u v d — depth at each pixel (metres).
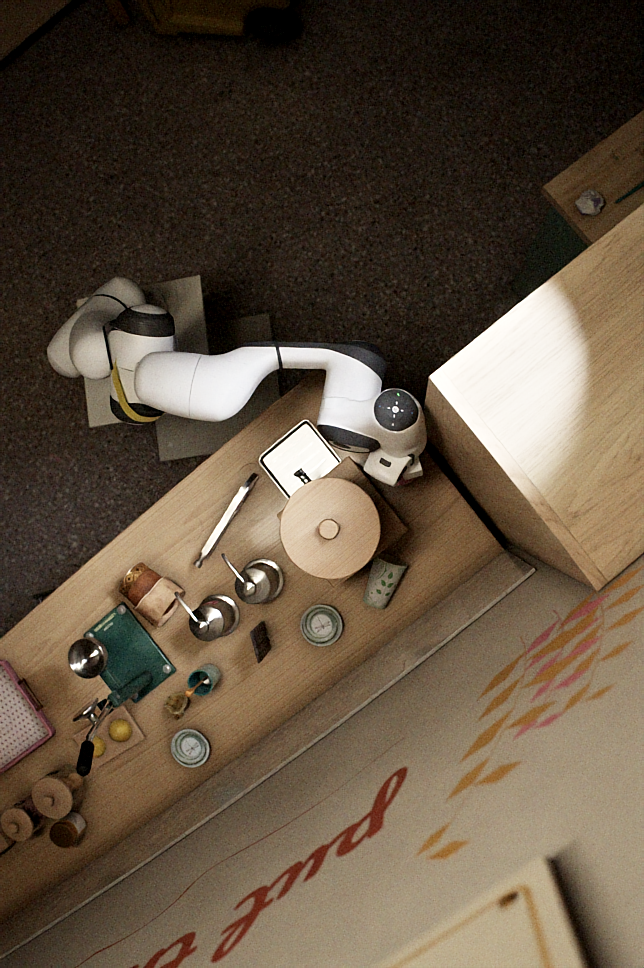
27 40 2.935
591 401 1.002
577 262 1.003
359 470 1.752
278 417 1.919
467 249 2.773
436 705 1.100
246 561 1.928
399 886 0.636
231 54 2.851
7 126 2.941
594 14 2.717
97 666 1.753
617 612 0.877
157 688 1.951
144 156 2.884
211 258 2.860
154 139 2.880
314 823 0.987
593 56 2.720
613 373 0.999
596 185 1.843
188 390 1.350
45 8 2.615
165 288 2.060
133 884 1.387
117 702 1.668
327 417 1.363
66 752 1.976
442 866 0.616
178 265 2.871
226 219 2.854
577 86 2.728
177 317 2.057
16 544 2.935
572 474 1.005
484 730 0.857
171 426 2.862
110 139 2.897
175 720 1.947
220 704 1.936
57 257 2.917
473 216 2.770
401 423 1.306
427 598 1.888
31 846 1.989
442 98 2.777
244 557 1.928
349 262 2.813
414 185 2.789
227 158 2.853
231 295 2.853
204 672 1.852
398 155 2.794
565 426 1.006
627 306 0.997
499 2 2.752
